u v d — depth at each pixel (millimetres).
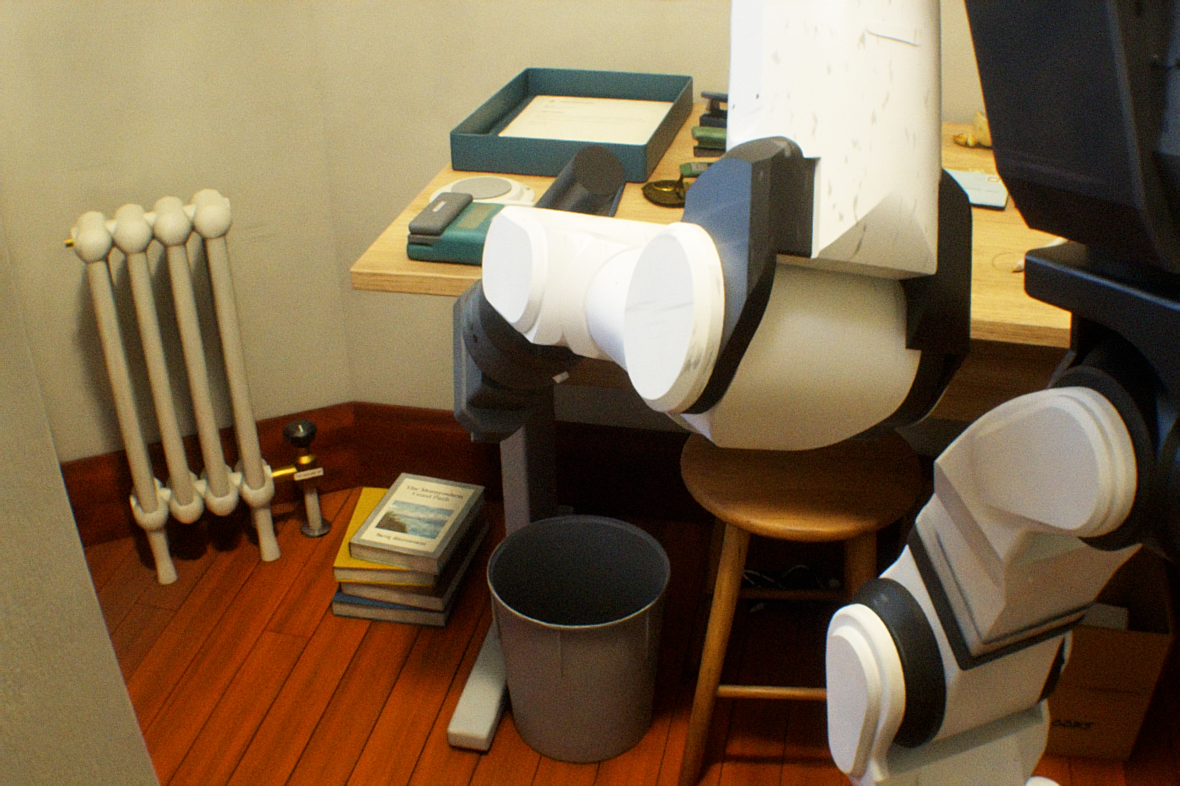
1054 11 553
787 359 483
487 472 2177
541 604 1742
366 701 1755
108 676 469
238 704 1742
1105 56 530
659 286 500
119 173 1828
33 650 416
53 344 1909
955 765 969
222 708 1733
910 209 459
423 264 1265
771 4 469
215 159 1883
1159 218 549
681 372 478
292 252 2011
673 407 492
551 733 1623
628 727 1637
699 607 1733
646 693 1637
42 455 417
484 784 1613
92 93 1752
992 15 603
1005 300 1179
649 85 1736
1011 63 605
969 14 623
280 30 1828
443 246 1253
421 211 1280
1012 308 1163
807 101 458
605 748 1637
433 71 1848
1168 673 1747
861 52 455
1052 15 556
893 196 456
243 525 2142
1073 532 664
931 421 1970
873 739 944
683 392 482
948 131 1662
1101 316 644
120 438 2035
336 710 1737
